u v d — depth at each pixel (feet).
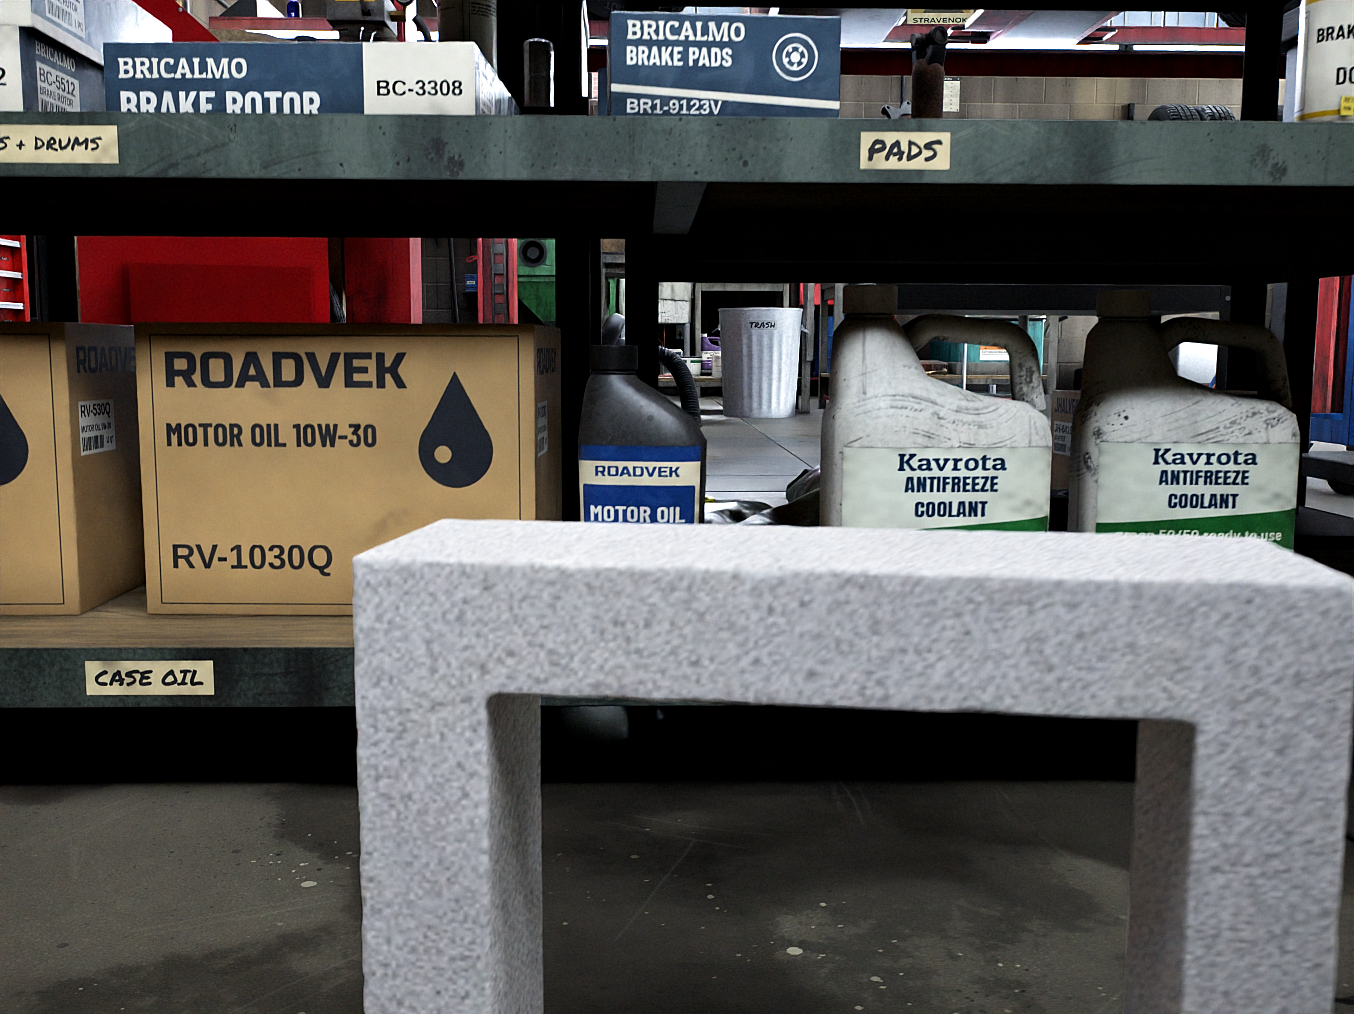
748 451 14.931
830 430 3.526
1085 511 3.770
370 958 1.328
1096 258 4.776
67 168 3.014
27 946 2.508
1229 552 1.324
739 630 1.235
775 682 1.236
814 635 1.226
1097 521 3.726
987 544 1.374
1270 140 3.074
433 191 4.039
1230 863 1.200
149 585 3.552
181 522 3.529
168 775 3.516
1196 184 3.083
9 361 3.457
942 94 10.144
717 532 1.456
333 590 3.548
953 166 3.064
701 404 27.950
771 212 4.612
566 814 3.233
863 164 3.057
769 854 2.981
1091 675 1.196
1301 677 1.171
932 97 10.090
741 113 3.197
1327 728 1.173
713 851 2.997
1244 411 3.658
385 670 1.287
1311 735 1.176
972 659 1.209
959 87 33.081
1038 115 33.222
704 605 1.236
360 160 3.028
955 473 3.450
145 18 3.989
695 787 3.436
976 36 17.963
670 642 1.245
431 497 3.514
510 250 20.956
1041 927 2.608
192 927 2.593
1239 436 3.655
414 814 1.301
